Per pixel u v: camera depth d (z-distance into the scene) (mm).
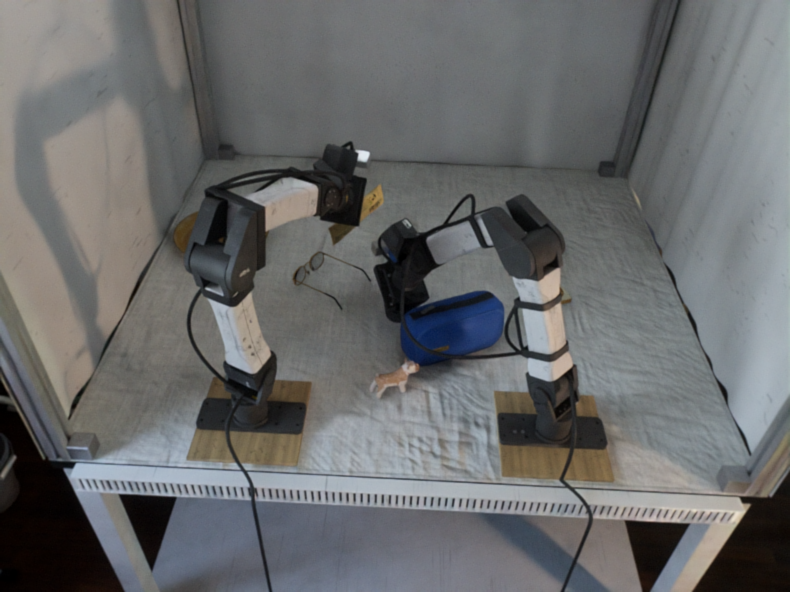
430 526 1823
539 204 1883
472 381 1359
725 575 1986
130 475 1171
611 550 1783
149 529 2050
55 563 1959
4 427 2331
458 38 1803
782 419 1071
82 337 1296
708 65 1501
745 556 2035
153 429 1245
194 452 1197
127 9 1442
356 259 1663
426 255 1245
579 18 1756
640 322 1511
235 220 969
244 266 989
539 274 1056
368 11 1767
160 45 1642
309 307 1520
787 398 1056
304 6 1769
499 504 1166
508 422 1256
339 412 1288
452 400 1319
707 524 1264
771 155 1231
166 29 1660
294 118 1973
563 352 1139
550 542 1796
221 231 1012
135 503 2117
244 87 1914
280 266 1633
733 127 1376
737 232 1345
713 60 1479
